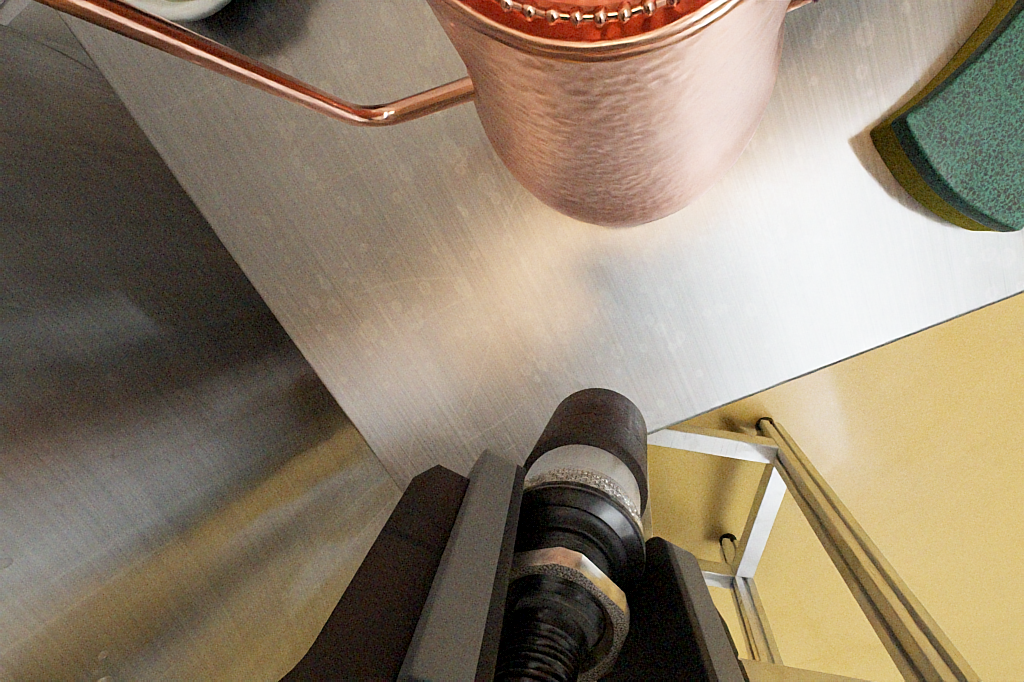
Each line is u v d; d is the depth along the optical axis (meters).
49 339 0.226
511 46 0.065
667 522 0.995
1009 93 0.158
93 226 0.272
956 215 0.187
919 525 0.941
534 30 0.063
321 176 0.215
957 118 0.162
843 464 0.902
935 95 0.161
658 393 0.243
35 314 0.226
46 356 0.223
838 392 0.845
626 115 0.089
